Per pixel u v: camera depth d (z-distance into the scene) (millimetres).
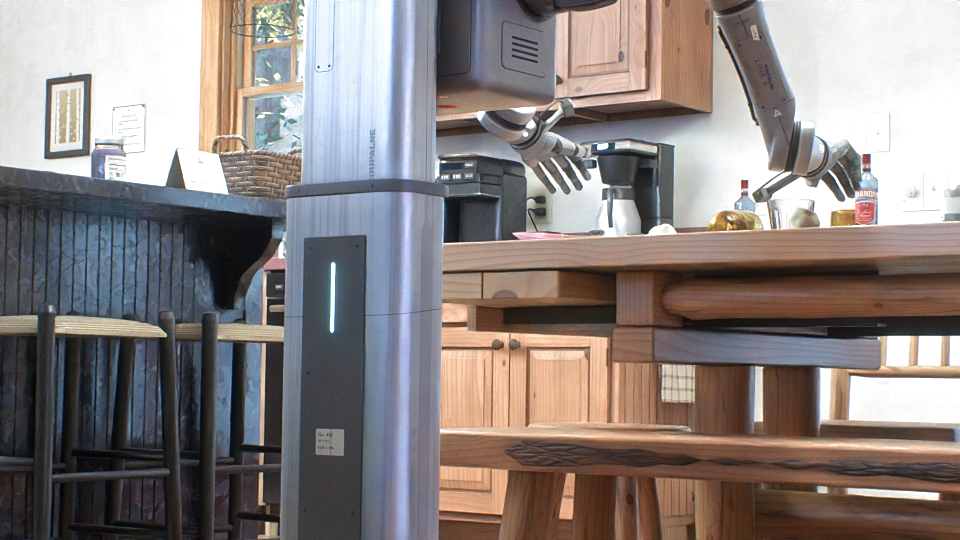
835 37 5337
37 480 3371
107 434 4007
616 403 5023
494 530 5350
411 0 2182
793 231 2595
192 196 3822
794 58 5416
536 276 2874
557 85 5541
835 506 3060
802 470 2342
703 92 5536
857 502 3047
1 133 7728
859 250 2530
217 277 4300
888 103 5221
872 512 3016
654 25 5360
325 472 2173
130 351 3956
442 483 5366
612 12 5432
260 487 5843
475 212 5755
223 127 6907
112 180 3646
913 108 5173
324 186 2201
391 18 2176
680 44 5432
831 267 2737
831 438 2580
